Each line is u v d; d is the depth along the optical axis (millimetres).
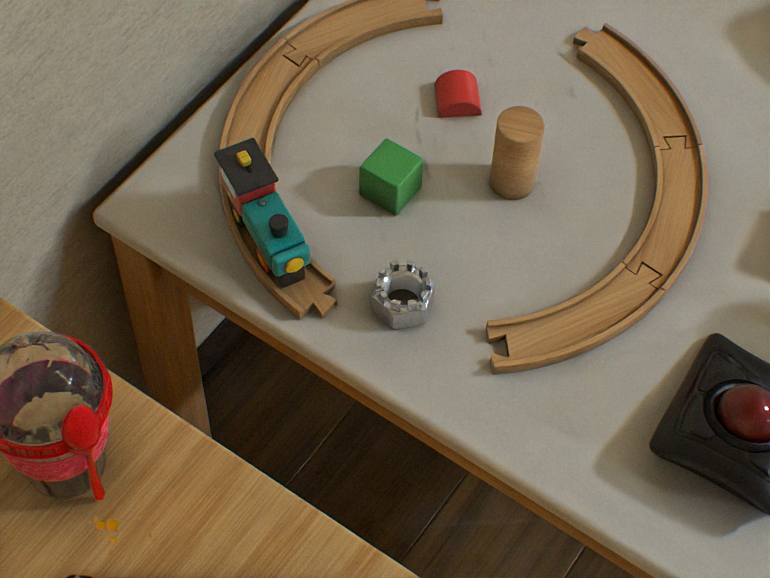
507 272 1233
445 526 1605
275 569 1042
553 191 1280
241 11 1347
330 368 1187
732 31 1388
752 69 1363
